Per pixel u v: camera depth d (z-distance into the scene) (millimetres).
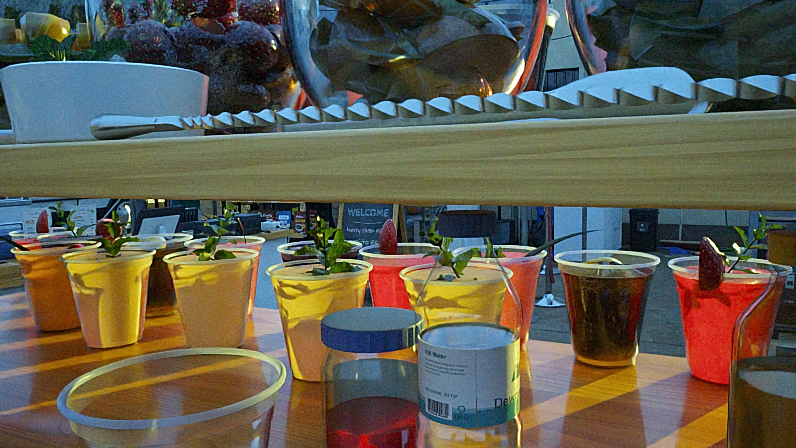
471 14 299
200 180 197
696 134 131
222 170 193
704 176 132
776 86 137
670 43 260
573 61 8022
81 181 224
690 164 133
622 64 275
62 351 660
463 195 157
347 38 310
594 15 283
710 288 498
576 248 6374
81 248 745
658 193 136
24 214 2174
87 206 2353
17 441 447
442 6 304
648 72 172
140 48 369
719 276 496
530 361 599
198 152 196
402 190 165
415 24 311
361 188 170
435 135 159
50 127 246
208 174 195
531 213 8386
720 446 419
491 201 154
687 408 482
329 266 566
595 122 141
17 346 681
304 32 613
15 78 246
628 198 139
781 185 125
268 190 185
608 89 153
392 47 305
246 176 188
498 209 8231
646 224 7339
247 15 419
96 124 230
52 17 447
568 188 145
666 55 267
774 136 125
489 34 301
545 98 160
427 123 219
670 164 134
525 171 149
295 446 430
